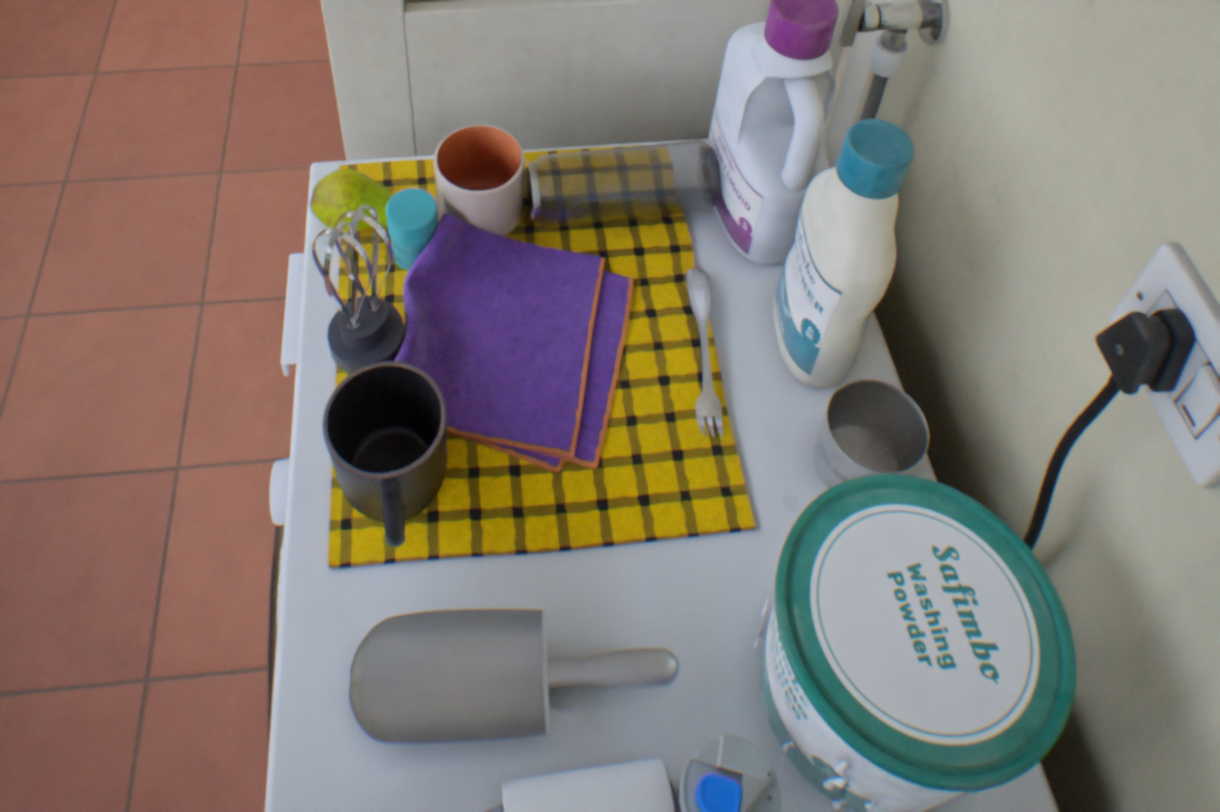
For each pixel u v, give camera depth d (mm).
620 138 1171
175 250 1990
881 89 957
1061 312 740
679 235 991
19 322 1876
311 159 2152
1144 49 637
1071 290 726
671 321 926
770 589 772
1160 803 660
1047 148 747
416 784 684
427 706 711
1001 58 802
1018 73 779
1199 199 597
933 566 642
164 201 2071
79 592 1560
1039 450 778
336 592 766
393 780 685
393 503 727
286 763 691
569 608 761
